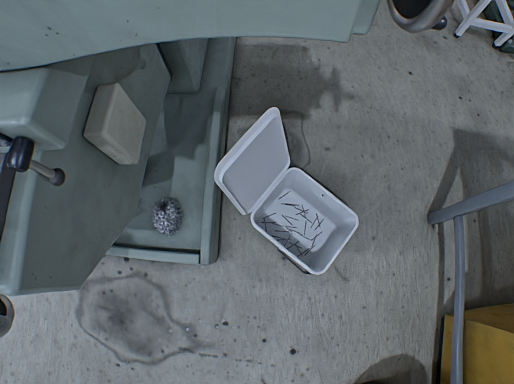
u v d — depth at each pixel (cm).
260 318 83.1
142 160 61.3
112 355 78.4
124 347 79.5
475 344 58.4
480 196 59.7
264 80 105.0
